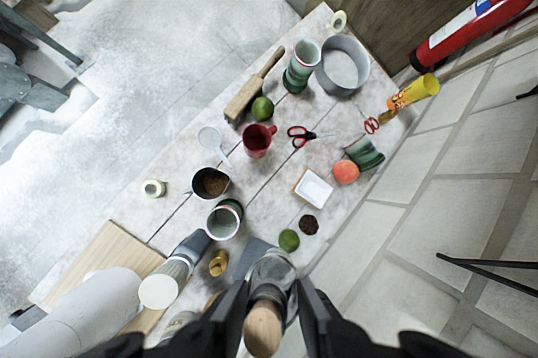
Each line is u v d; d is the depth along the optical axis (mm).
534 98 266
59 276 330
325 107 478
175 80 1157
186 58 1174
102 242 343
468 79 467
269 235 438
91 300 264
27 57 937
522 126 256
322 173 474
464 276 200
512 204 207
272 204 440
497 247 193
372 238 362
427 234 274
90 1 1022
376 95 518
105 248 344
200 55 1196
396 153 517
